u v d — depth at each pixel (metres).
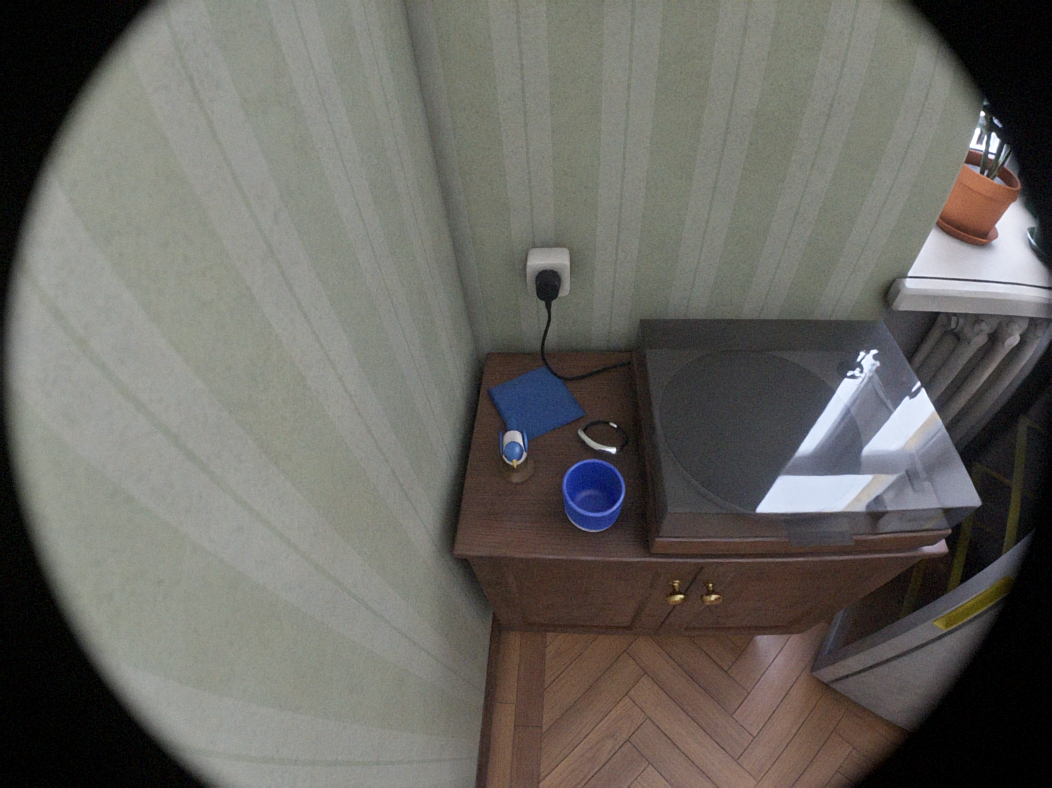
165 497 0.196
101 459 0.163
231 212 0.239
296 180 0.300
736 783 0.879
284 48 0.273
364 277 0.410
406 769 0.485
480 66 0.530
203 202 0.218
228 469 0.240
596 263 0.733
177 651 0.193
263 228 0.268
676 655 1.080
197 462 0.217
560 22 0.489
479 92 0.553
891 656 0.754
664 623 0.884
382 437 0.453
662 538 0.554
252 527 0.258
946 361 0.873
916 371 0.985
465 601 0.809
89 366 0.158
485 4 0.479
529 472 0.684
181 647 0.196
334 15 0.331
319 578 0.331
